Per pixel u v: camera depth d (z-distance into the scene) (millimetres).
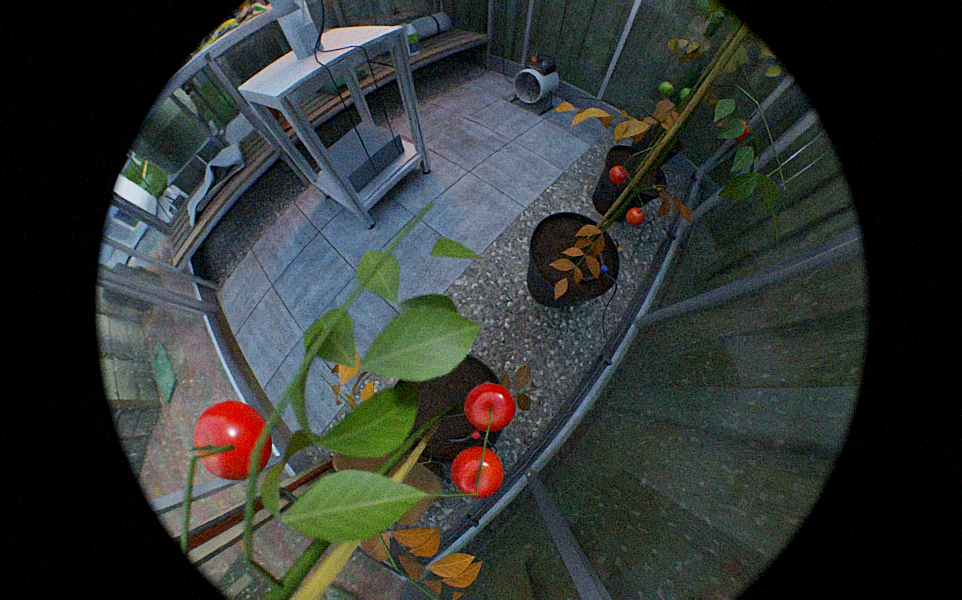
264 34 564
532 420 799
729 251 632
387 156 855
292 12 249
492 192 1036
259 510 331
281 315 873
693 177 966
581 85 1248
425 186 1041
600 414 806
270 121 542
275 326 859
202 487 287
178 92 421
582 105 1246
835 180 205
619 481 509
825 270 234
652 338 856
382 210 1005
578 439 783
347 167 772
